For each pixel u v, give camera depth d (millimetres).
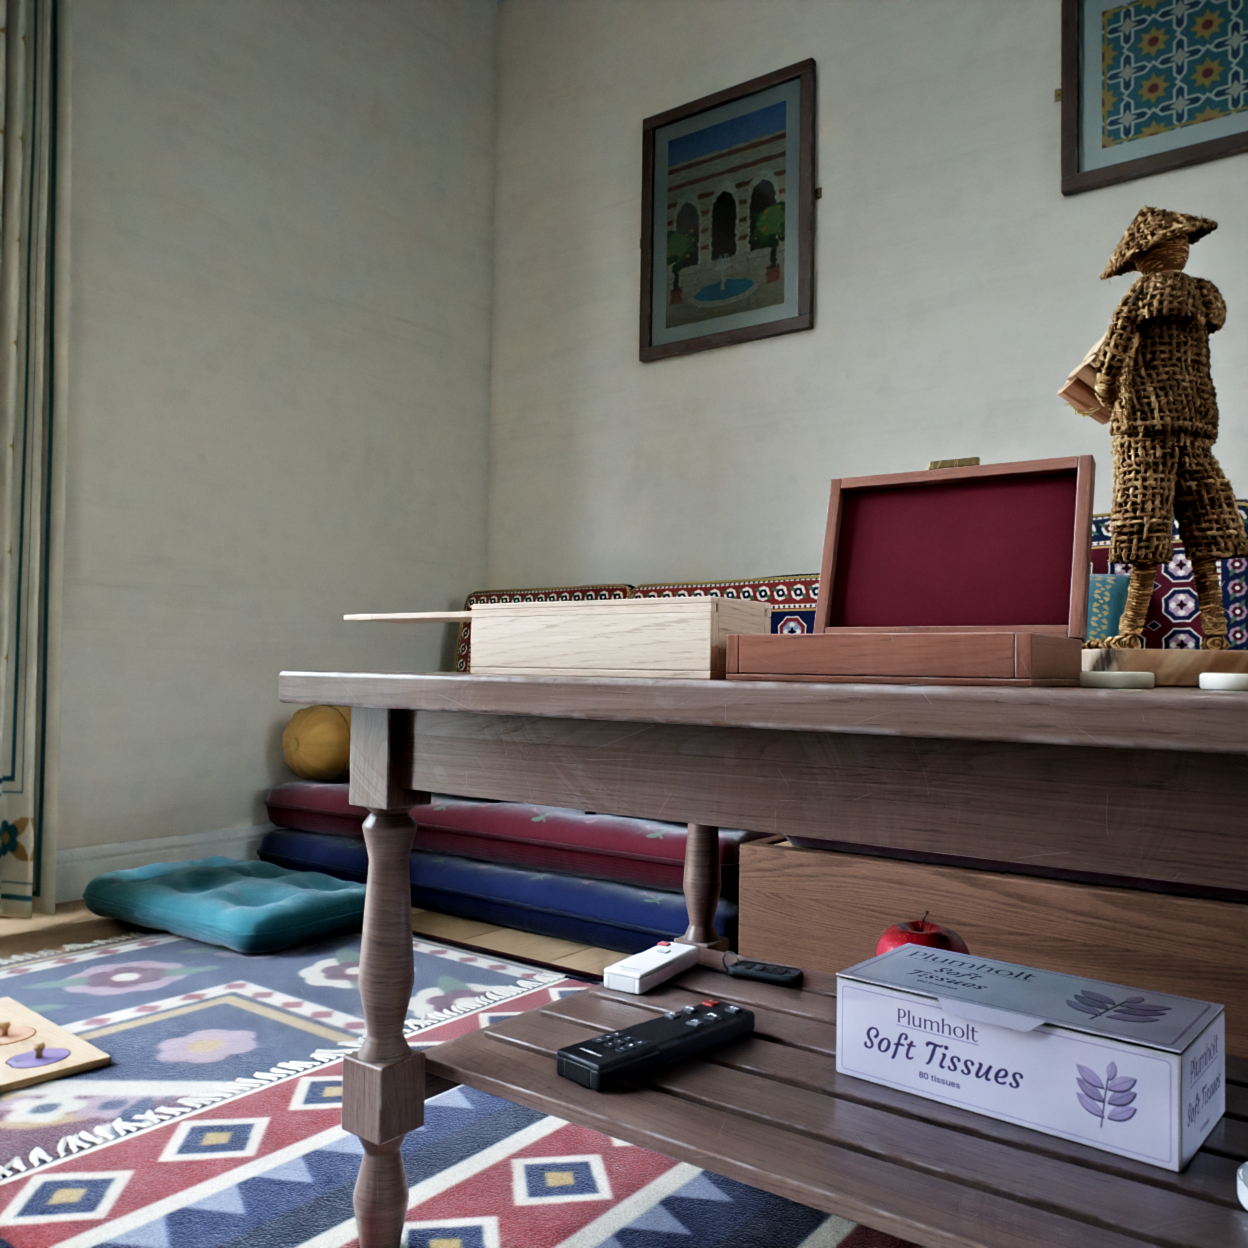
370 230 2564
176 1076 1122
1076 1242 546
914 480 673
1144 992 740
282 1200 853
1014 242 2055
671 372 2533
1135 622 669
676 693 570
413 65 2679
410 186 2668
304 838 2160
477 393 2856
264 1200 853
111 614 2046
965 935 1326
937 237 2149
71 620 1984
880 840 550
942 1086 719
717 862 1131
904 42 2207
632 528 2586
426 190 2712
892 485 683
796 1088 741
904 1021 739
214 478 2224
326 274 2459
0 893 1688
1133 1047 642
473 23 2853
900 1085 739
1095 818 488
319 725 2192
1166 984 1188
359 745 783
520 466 2817
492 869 1864
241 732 2271
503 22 2915
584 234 2712
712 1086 742
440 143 2753
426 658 2700
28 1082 1091
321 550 2442
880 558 679
